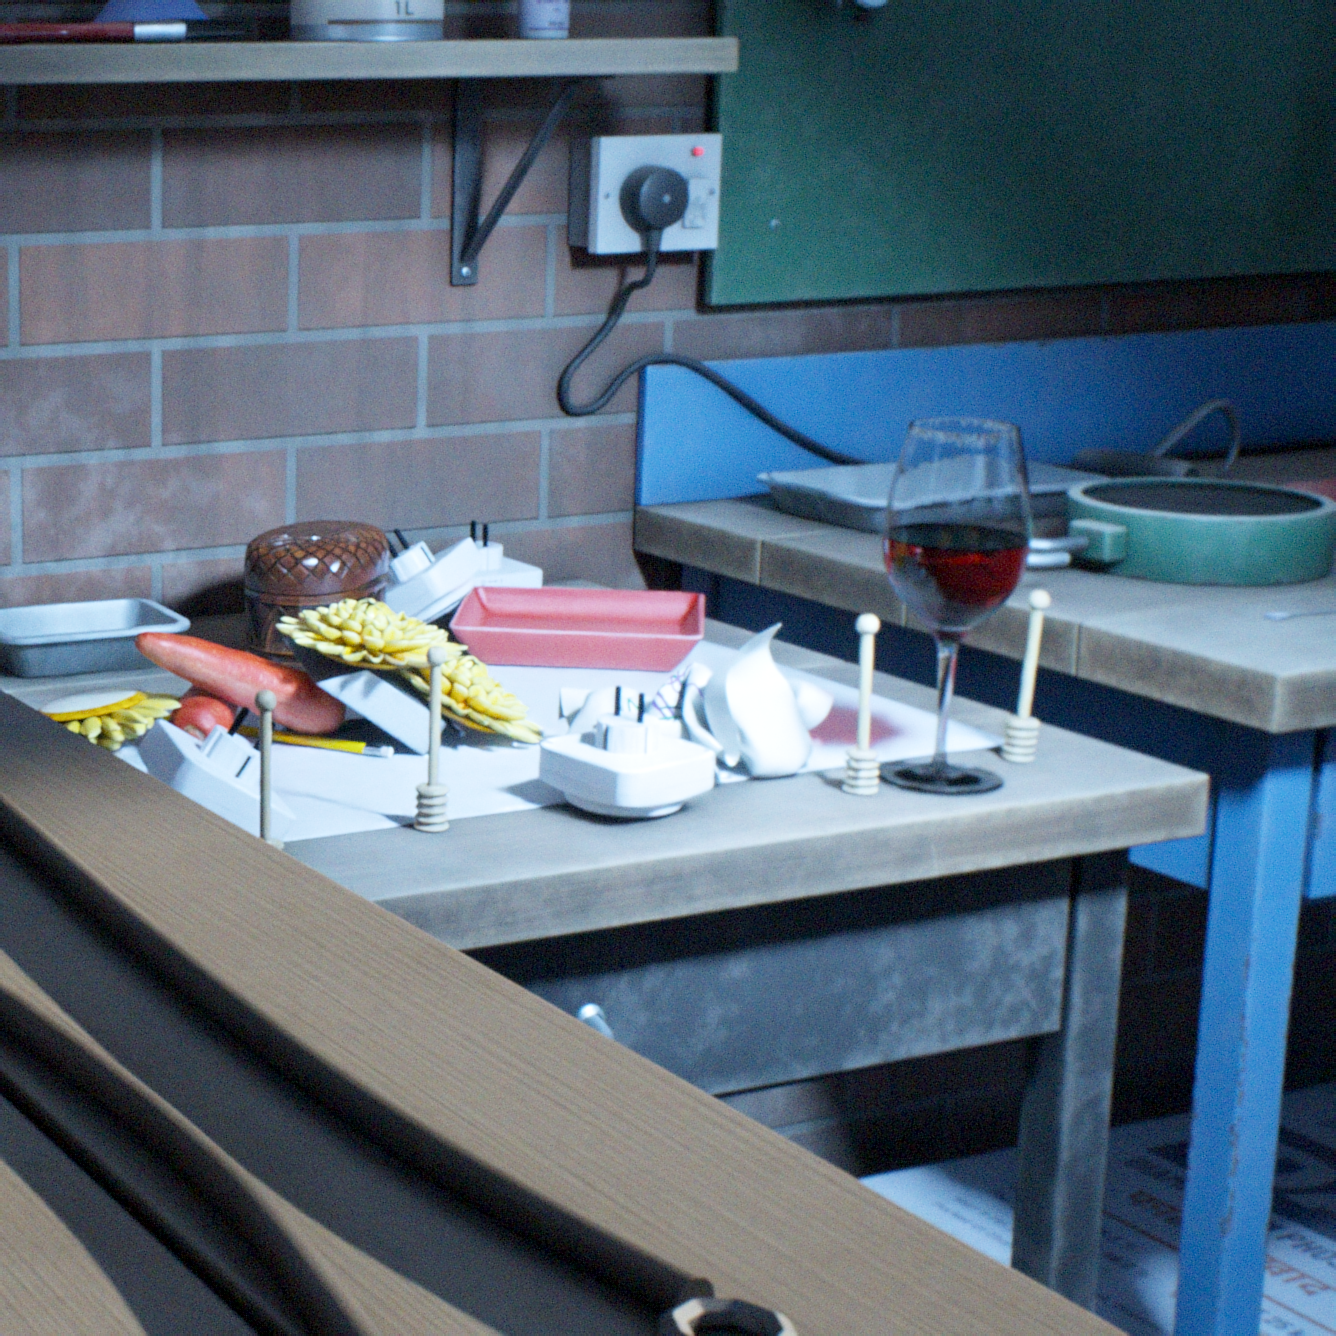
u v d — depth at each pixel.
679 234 2.252
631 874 1.549
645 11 2.256
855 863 1.611
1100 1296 2.193
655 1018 1.613
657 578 2.372
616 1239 0.463
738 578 2.220
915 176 2.356
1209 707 1.772
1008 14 2.361
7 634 2.060
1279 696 1.720
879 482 2.353
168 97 2.104
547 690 1.934
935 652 2.066
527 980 1.571
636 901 1.554
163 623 2.043
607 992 1.595
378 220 2.197
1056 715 1.954
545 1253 0.477
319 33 1.996
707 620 2.168
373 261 2.202
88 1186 0.506
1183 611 1.901
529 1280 0.467
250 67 1.883
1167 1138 2.502
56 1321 0.454
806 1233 0.484
